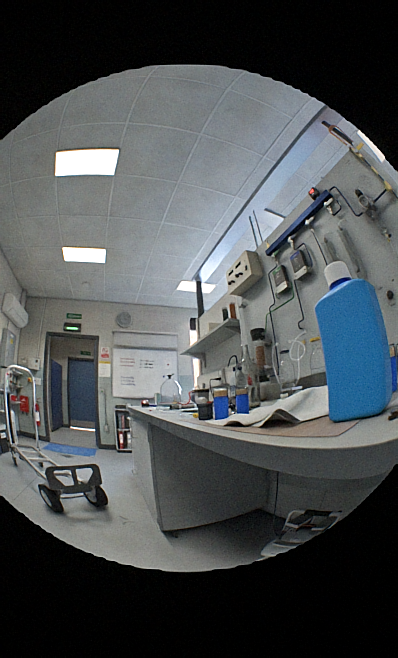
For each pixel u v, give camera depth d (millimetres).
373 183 363
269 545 317
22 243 2251
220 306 1971
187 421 466
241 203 2106
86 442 3525
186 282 3693
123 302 4281
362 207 433
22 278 3037
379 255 438
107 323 4052
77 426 5168
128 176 1701
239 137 1302
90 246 2626
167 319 4464
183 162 1603
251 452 194
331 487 537
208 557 417
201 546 572
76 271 3119
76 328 3763
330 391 187
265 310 1045
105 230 2389
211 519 814
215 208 2190
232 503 892
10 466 1114
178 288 3874
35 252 2503
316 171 1502
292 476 823
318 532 173
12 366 1705
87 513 860
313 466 114
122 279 3489
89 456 2559
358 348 162
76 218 2109
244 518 890
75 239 2445
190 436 362
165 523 744
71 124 935
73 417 5230
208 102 943
